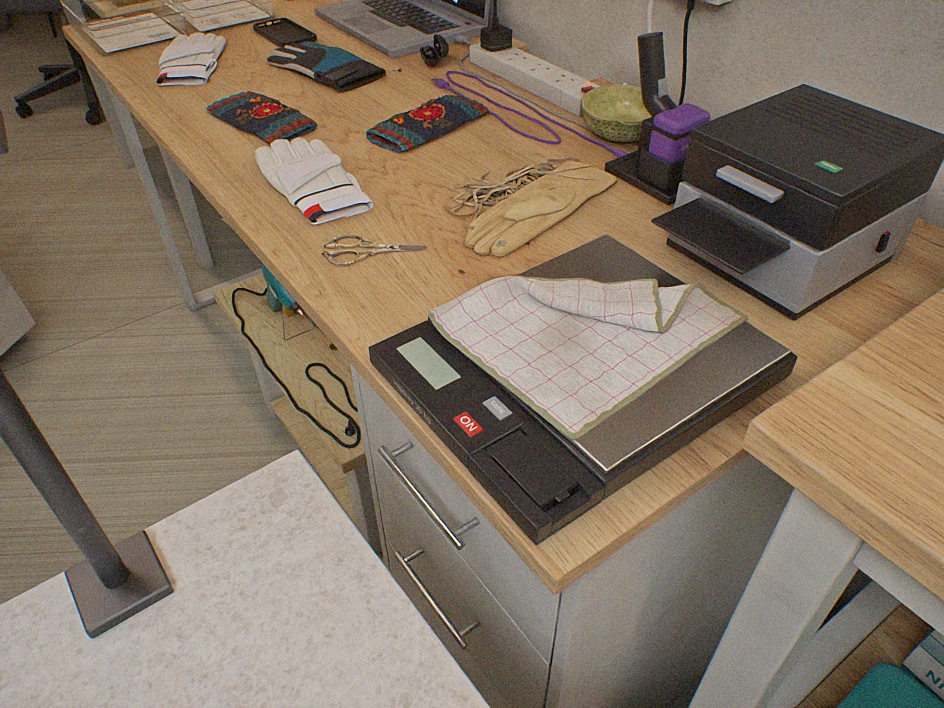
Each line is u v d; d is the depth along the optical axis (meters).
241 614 0.511
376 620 0.506
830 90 0.960
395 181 0.991
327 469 1.477
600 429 0.602
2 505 1.497
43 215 2.352
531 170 0.987
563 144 1.064
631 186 0.969
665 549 0.693
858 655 0.983
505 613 0.794
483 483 0.594
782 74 1.006
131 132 1.614
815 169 0.692
